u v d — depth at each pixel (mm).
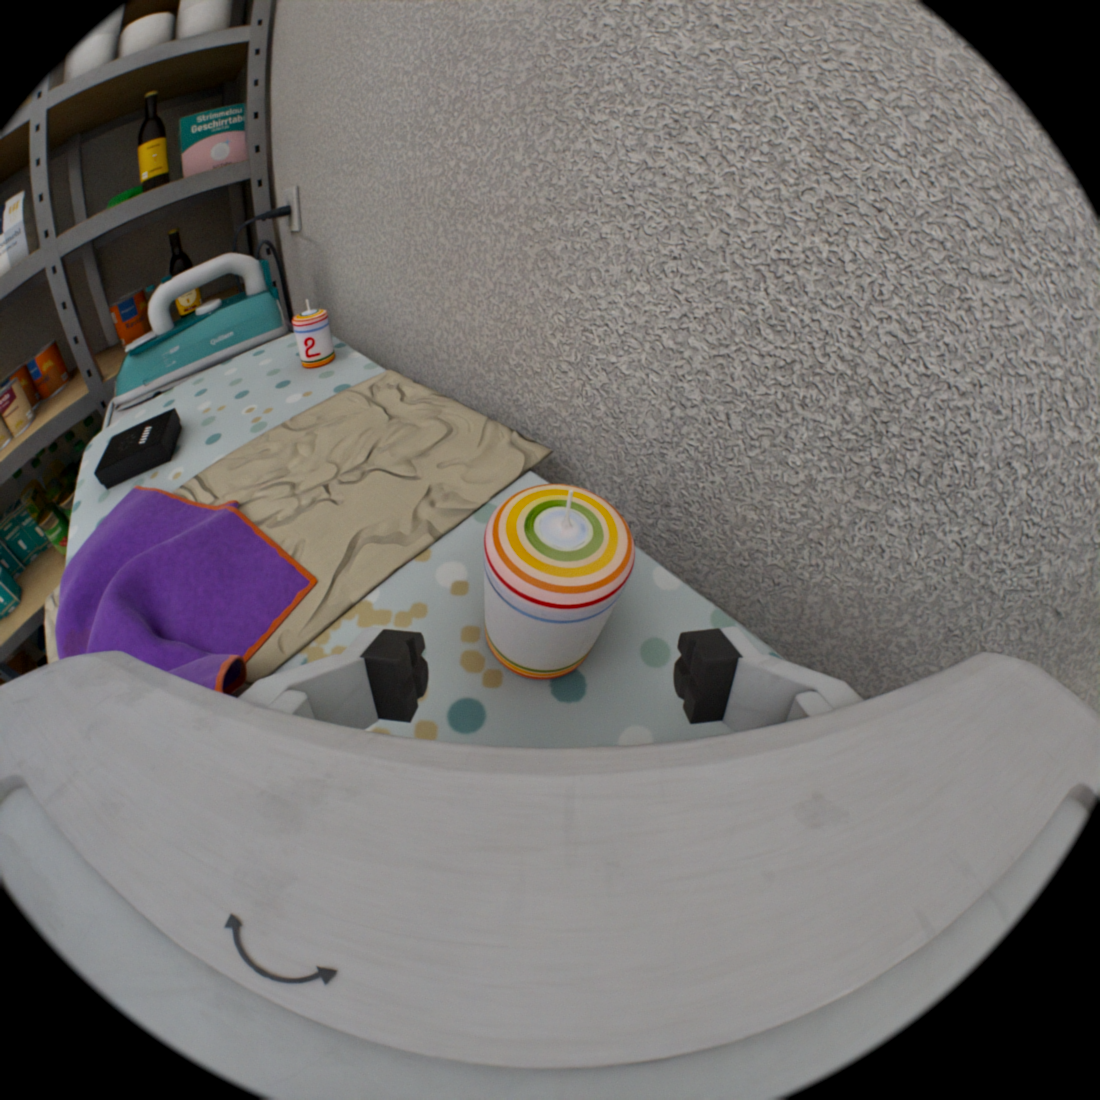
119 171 321
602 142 152
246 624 170
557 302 243
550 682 172
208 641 158
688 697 78
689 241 159
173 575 167
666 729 157
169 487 235
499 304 281
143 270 559
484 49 140
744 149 109
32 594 428
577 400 278
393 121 231
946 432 105
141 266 547
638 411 244
